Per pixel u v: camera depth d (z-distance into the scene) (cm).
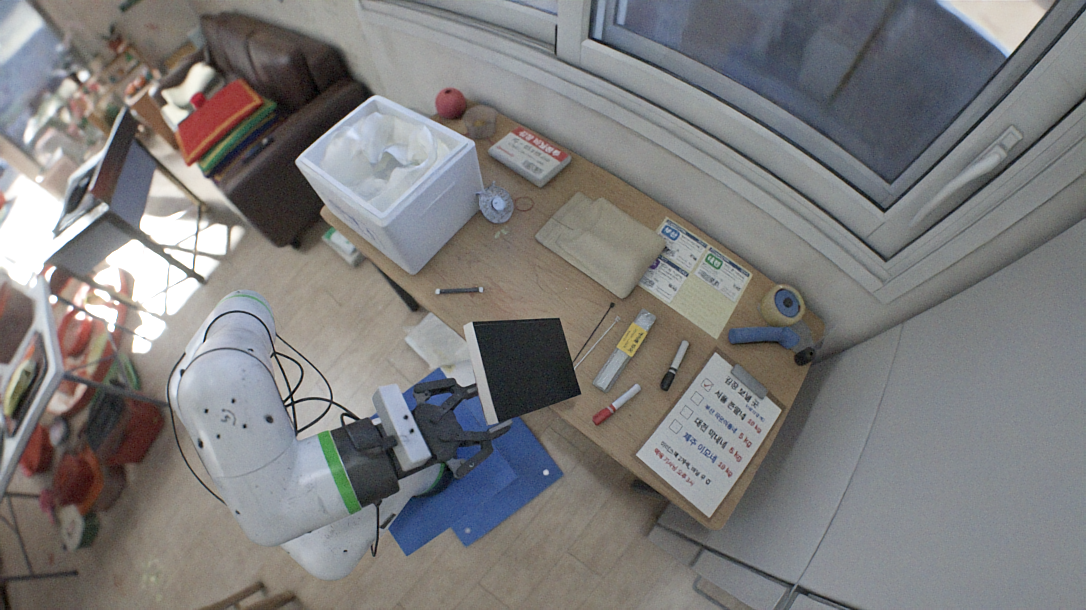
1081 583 10.9
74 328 155.9
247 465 29.4
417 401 48.8
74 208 106.3
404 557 131.1
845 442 63.2
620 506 138.7
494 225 95.0
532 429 149.4
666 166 88.4
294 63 125.1
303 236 182.4
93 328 163.9
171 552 123.4
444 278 89.8
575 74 82.6
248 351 33.2
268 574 124.9
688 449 75.7
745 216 83.3
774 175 72.0
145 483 134.1
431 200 77.6
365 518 50.6
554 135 106.2
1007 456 26.7
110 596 109.3
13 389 69.8
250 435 29.5
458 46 96.0
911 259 57.7
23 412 71.9
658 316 86.4
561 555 132.3
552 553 132.6
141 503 130.2
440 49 103.1
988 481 27.7
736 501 71.8
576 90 85.3
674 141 79.4
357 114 83.0
